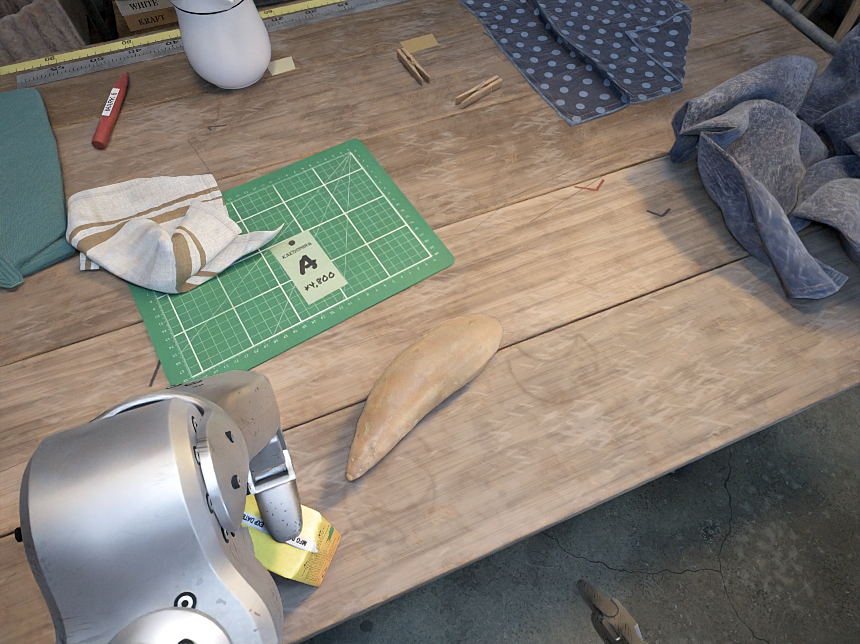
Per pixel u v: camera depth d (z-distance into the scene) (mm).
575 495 444
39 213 570
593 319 529
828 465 1343
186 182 603
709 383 496
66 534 136
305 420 475
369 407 440
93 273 549
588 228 586
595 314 533
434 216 593
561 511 438
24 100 653
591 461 458
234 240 555
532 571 1214
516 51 741
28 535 135
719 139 542
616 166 634
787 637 1155
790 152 550
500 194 610
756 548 1244
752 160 561
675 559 1230
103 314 525
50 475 141
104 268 541
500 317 529
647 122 673
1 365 499
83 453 146
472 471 453
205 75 666
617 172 629
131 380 490
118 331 516
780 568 1223
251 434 231
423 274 550
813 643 1150
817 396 491
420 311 531
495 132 661
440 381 444
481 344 464
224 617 146
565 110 680
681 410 482
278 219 584
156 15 1870
